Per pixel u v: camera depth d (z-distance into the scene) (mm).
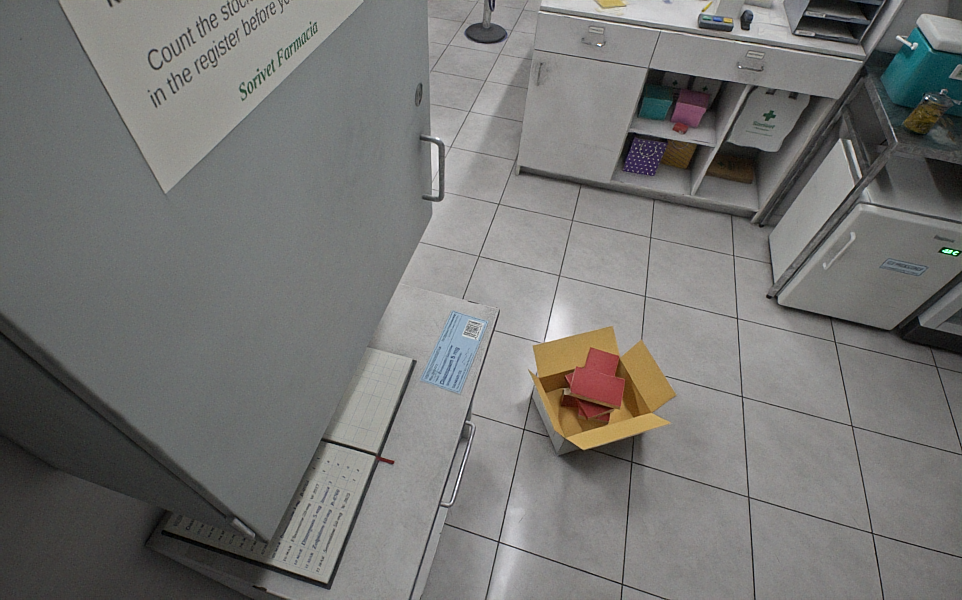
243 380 451
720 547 1700
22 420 431
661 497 1794
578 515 1745
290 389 548
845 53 2001
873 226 1899
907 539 1733
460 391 1035
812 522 1760
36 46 220
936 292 2093
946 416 2030
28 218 235
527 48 3865
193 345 373
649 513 1759
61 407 340
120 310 300
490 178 2876
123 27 257
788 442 1940
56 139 239
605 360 1883
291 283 492
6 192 223
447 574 1620
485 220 2656
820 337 2253
